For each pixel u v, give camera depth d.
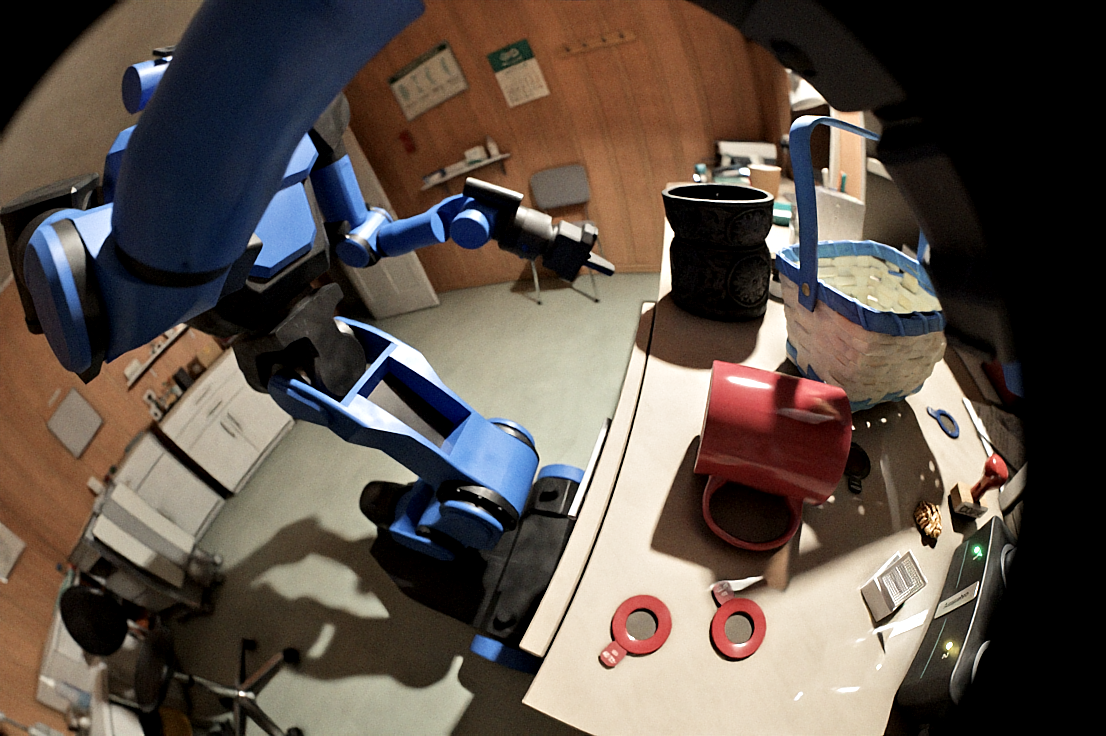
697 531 0.175
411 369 0.462
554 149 1.537
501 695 0.698
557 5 0.679
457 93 1.413
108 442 1.377
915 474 0.087
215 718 0.811
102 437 1.332
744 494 0.173
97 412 1.281
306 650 0.982
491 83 1.287
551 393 1.439
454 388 1.769
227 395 1.831
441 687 0.764
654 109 1.020
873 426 0.132
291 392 0.403
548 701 0.144
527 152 1.634
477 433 0.480
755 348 0.246
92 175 0.097
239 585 1.361
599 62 0.922
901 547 0.076
